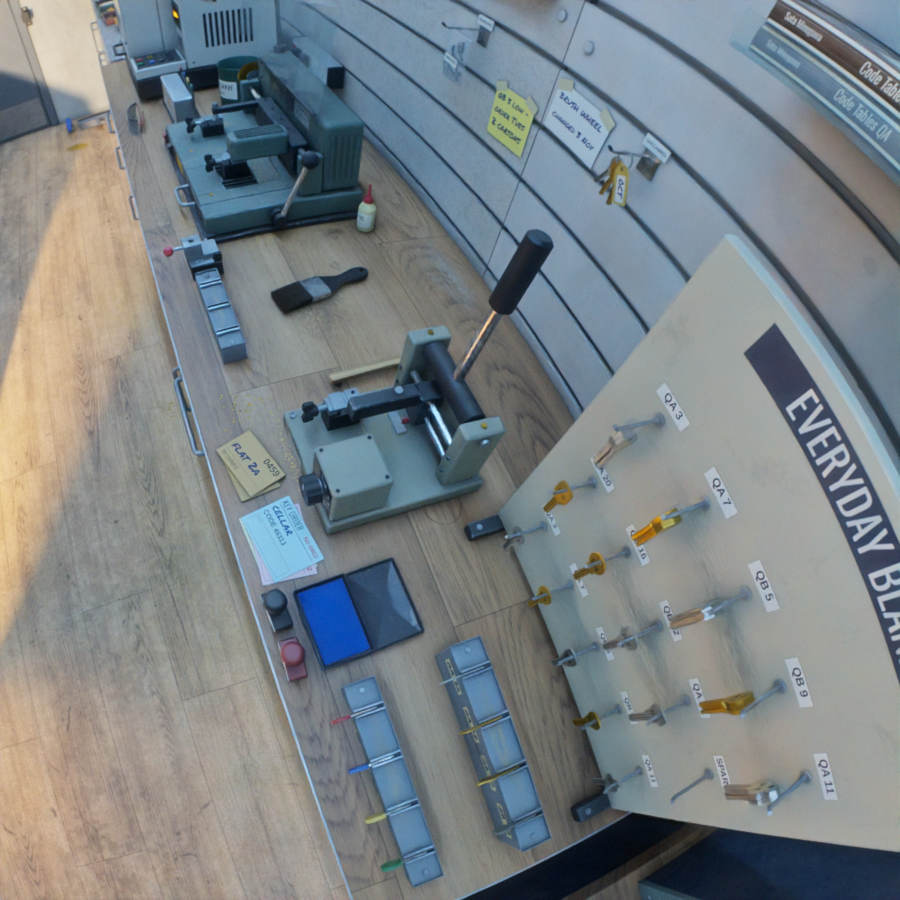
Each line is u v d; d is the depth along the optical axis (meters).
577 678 0.603
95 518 1.660
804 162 0.252
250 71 0.839
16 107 2.191
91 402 1.783
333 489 0.599
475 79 0.578
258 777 1.462
